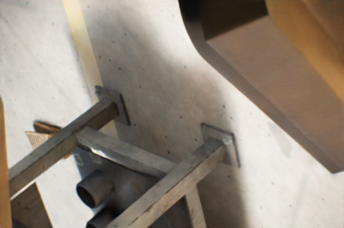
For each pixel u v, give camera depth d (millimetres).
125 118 2465
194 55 2089
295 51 63
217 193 2367
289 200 2150
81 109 2640
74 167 2905
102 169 2363
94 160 2366
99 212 2470
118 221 2011
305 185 2069
